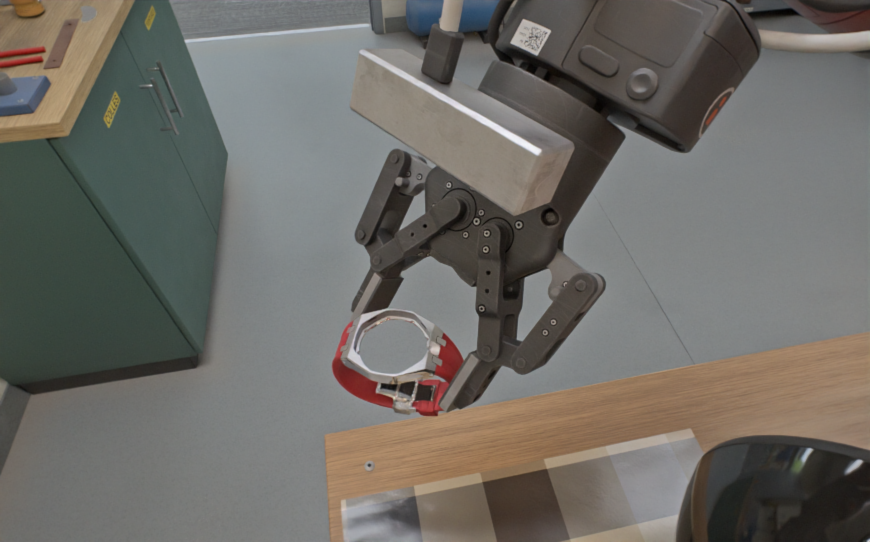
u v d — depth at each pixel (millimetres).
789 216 2003
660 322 1668
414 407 319
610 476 456
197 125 1758
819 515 253
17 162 942
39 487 1321
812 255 1865
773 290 1756
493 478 455
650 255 1863
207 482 1330
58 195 1009
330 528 430
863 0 202
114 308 1277
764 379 522
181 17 3203
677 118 200
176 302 1350
